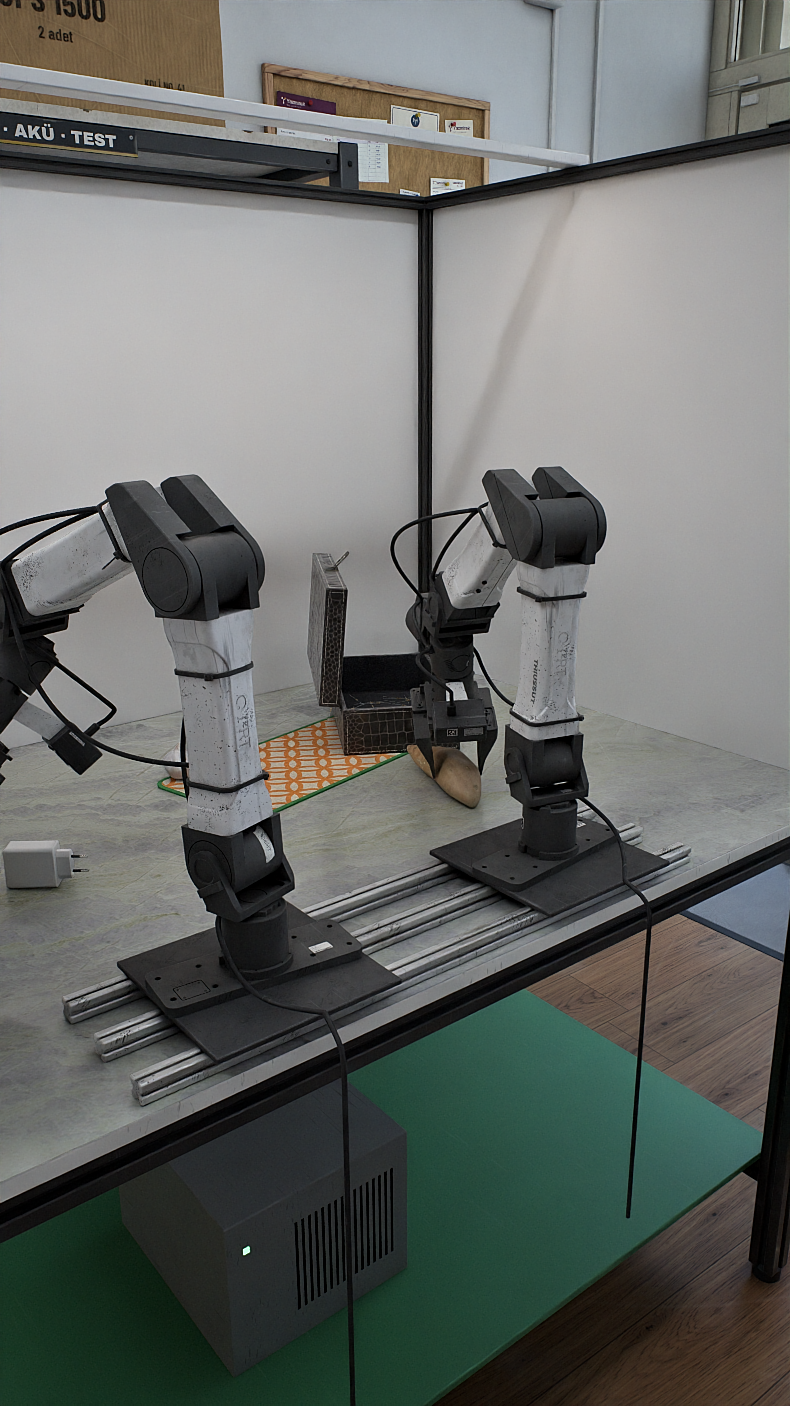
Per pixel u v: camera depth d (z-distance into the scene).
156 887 1.231
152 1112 0.857
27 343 1.562
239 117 1.289
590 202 1.645
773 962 2.650
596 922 1.168
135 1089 0.867
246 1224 1.263
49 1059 0.925
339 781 1.534
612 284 1.643
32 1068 0.913
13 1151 0.816
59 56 1.619
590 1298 1.701
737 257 1.469
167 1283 1.445
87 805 1.466
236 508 1.839
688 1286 1.721
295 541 1.929
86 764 1.105
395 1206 1.425
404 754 1.639
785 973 1.574
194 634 0.895
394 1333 1.372
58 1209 0.834
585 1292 1.712
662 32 2.820
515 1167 1.654
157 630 1.801
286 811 1.438
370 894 1.167
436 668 1.403
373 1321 1.389
